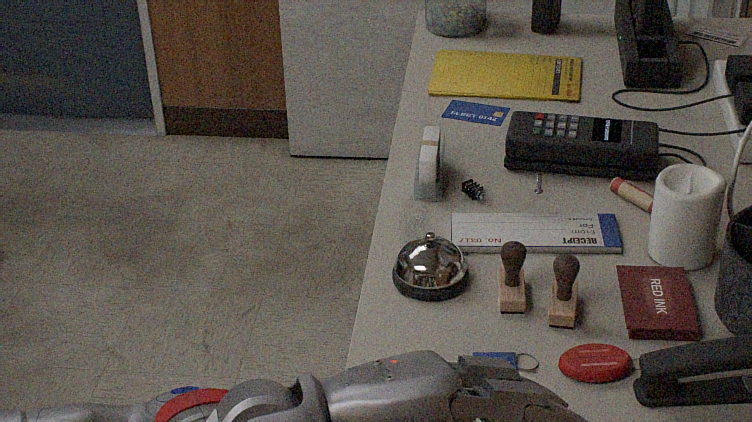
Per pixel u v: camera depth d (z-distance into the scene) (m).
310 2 3.027
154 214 3.070
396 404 0.675
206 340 2.617
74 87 3.476
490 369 0.743
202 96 3.355
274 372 2.519
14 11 3.354
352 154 3.275
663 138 1.512
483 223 1.334
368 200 3.103
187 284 2.801
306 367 2.530
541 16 1.778
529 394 0.689
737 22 1.819
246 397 0.684
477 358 0.761
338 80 3.147
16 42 3.413
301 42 3.094
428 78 1.677
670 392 1.077
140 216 3.063
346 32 3.065
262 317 2.684
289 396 0.700
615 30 1.804
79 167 3.289
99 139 3.426
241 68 3.289
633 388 1.098
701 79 1.654
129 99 3.478
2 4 3.348
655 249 1.268
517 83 1.643
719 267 1.171
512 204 1.385
